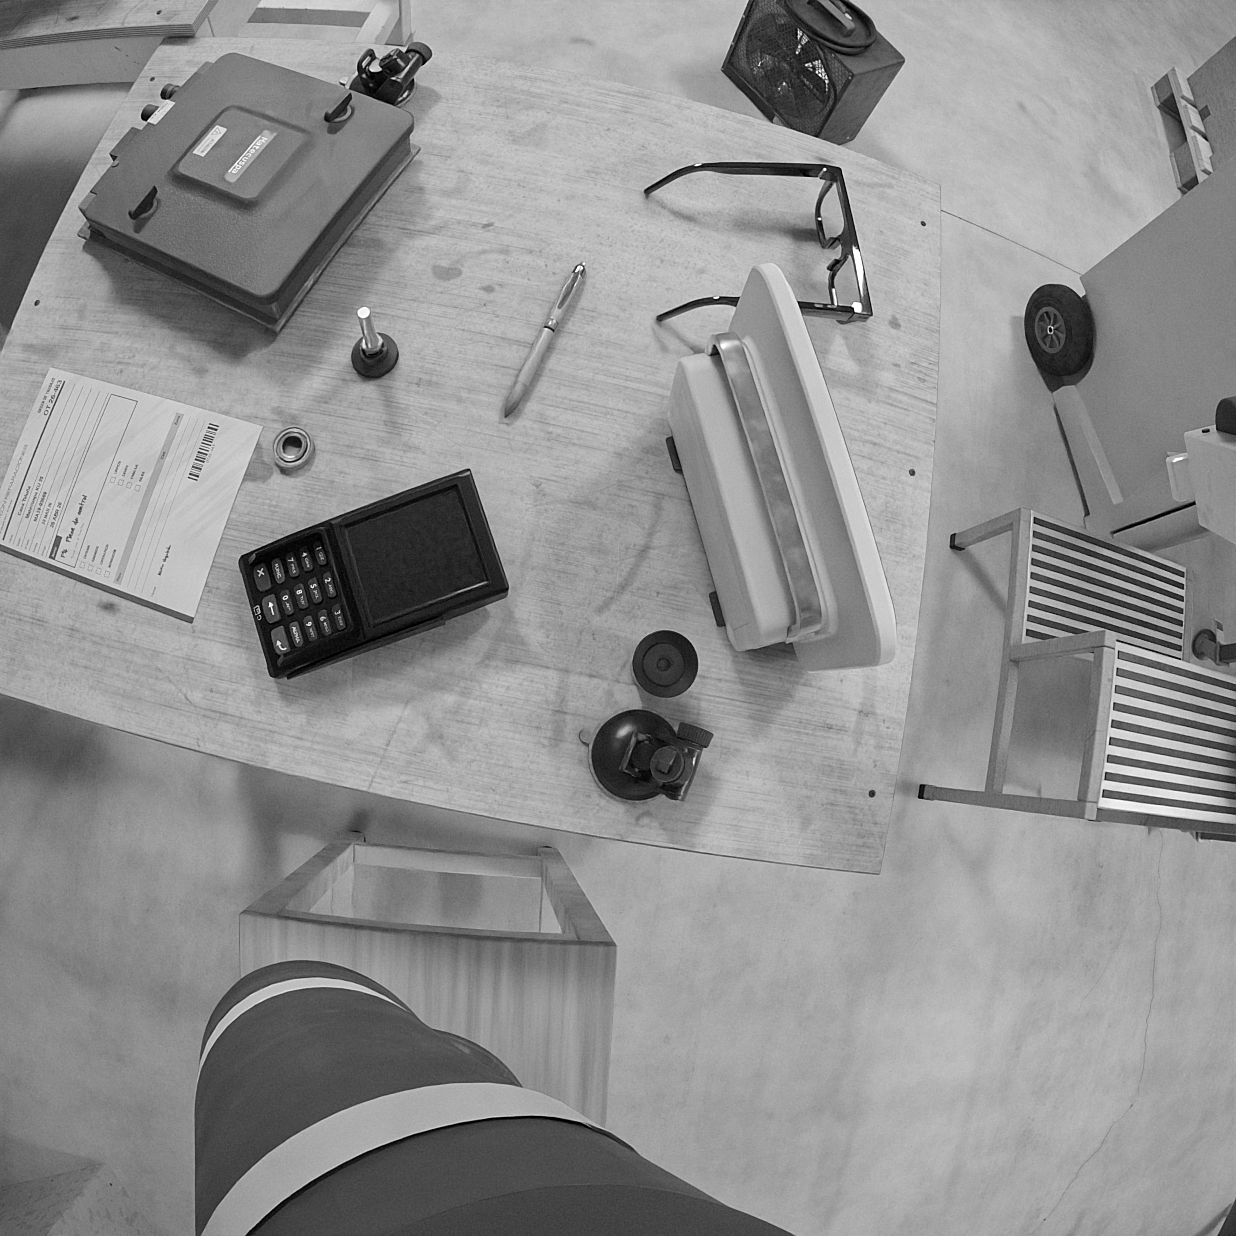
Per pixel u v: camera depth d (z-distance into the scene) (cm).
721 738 58.1
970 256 161.9
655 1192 10.0
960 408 156.1
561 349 59.3
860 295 58.9
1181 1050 151.7
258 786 126.2
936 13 173.3
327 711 53.8
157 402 53.5
